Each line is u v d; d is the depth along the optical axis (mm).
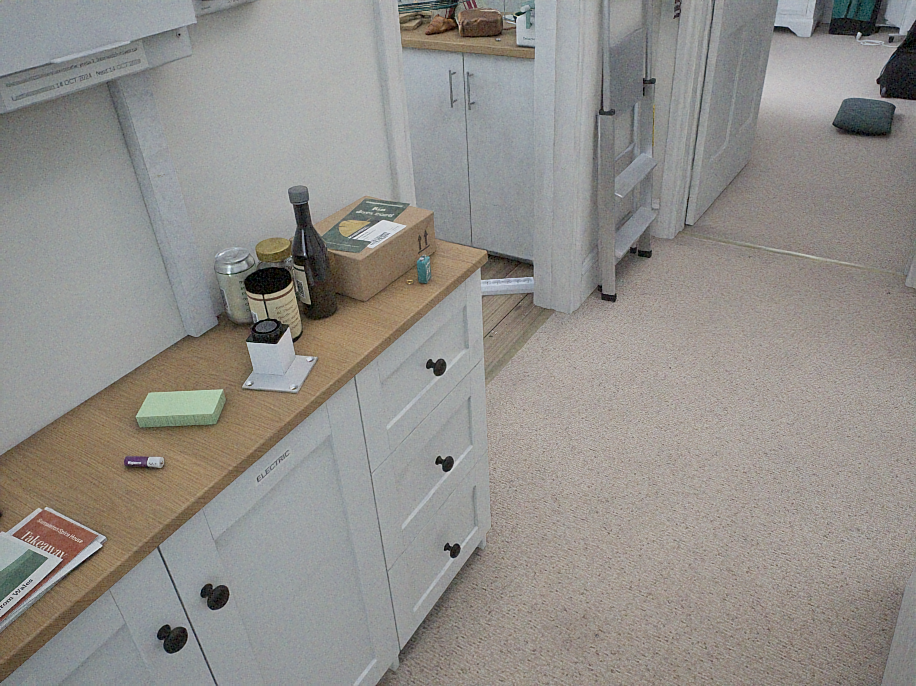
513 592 1799
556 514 1995
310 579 1233
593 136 2569
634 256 3159
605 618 1726
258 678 1165
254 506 1058
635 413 2319
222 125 1195
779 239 3214
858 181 3668
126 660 923
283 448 1067
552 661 1644
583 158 2496
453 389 1487
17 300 982
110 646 894
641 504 2008
